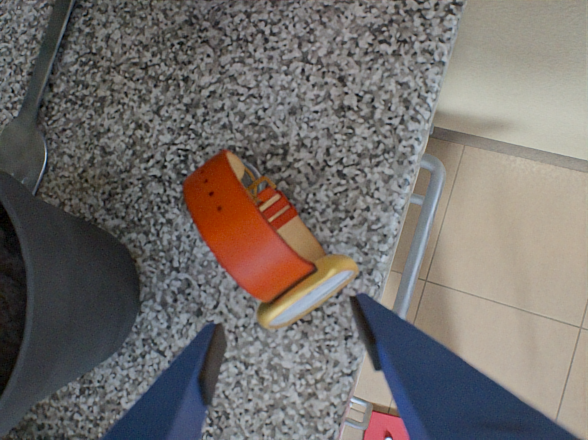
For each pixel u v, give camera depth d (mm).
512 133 894
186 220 235
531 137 885
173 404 93
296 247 218
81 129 254
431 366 87
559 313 966
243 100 235
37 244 152
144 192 241
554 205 992
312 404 211
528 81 675
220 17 244
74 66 260
